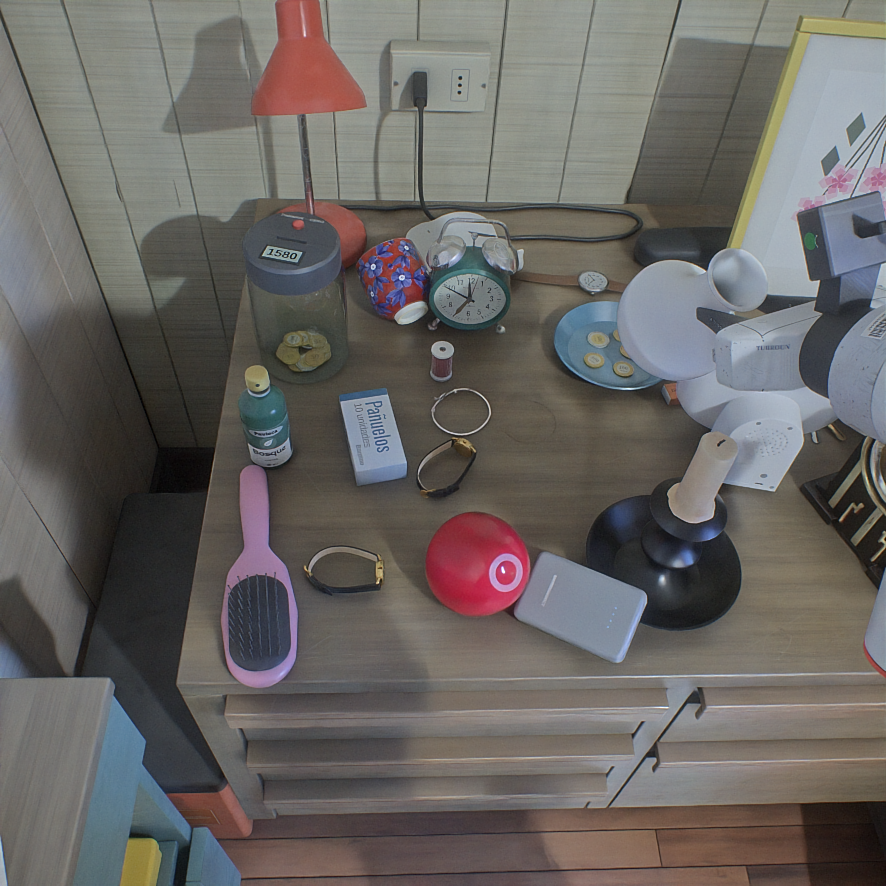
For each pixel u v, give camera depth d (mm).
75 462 1219
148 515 1332
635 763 945
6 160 1002
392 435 858
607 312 1005
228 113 1095
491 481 860
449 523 738
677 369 667
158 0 979
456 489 844
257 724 748
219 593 768
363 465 833
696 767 895
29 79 1049
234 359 950
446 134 1129
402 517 828
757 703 756
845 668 749
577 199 1219
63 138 1115
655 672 739
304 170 1025
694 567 804
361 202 1142
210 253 1274
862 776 1018
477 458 878
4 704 636
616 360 969
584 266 1078
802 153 916
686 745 895
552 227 1126
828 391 482
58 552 1158
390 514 829
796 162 924
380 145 1139
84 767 610
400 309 954
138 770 739
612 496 855
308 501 835
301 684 722
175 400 1540
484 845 1329
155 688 1158
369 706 739
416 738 859
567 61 1053
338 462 866
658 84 1084
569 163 1171
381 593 775
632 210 1157
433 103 1054
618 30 1025
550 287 1050
